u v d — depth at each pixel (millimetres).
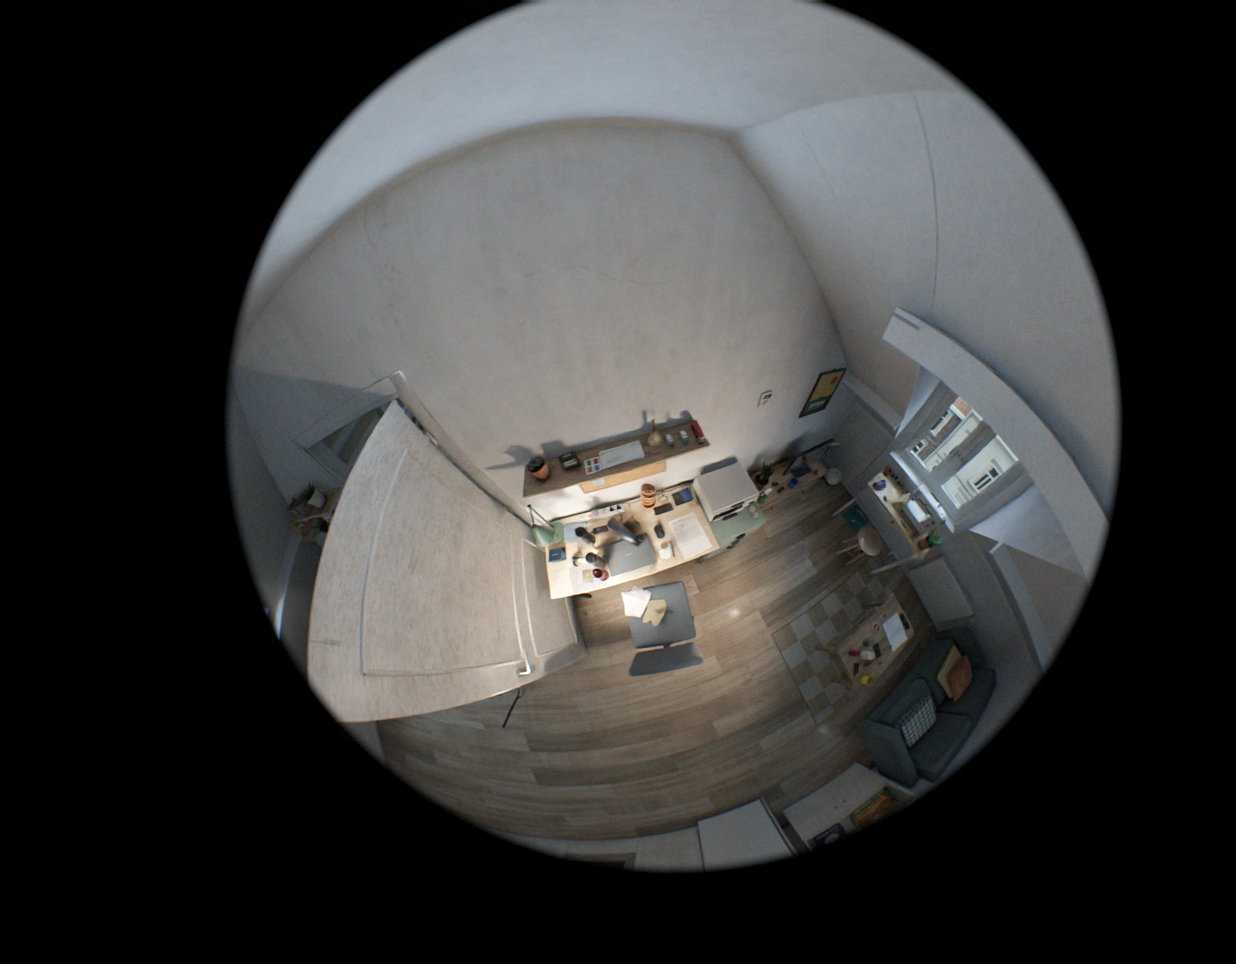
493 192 325
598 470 1062
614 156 374
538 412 893
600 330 759
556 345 733
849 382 1582
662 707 1031
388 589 271
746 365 1140
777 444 1991
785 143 290
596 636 1447
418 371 539
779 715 890
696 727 892
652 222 554
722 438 1556
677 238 614
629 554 1356
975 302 226
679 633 1194
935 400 1250
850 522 2102
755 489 1556
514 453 990
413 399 576
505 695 882
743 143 367
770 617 1553
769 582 1785
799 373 1354
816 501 2359
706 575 1870
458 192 274
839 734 593
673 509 1605
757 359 1136
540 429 957
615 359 865
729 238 656
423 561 464
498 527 1062
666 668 780
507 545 1080
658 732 859
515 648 681
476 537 835
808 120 186
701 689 1145
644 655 950
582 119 243
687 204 537
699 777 515
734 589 1765
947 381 388
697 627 1538
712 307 844
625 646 1407
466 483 900
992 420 267
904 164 136
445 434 740
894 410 1270
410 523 472
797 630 1428
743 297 851
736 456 1836
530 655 745
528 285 557
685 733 853
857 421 2151
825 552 1928
